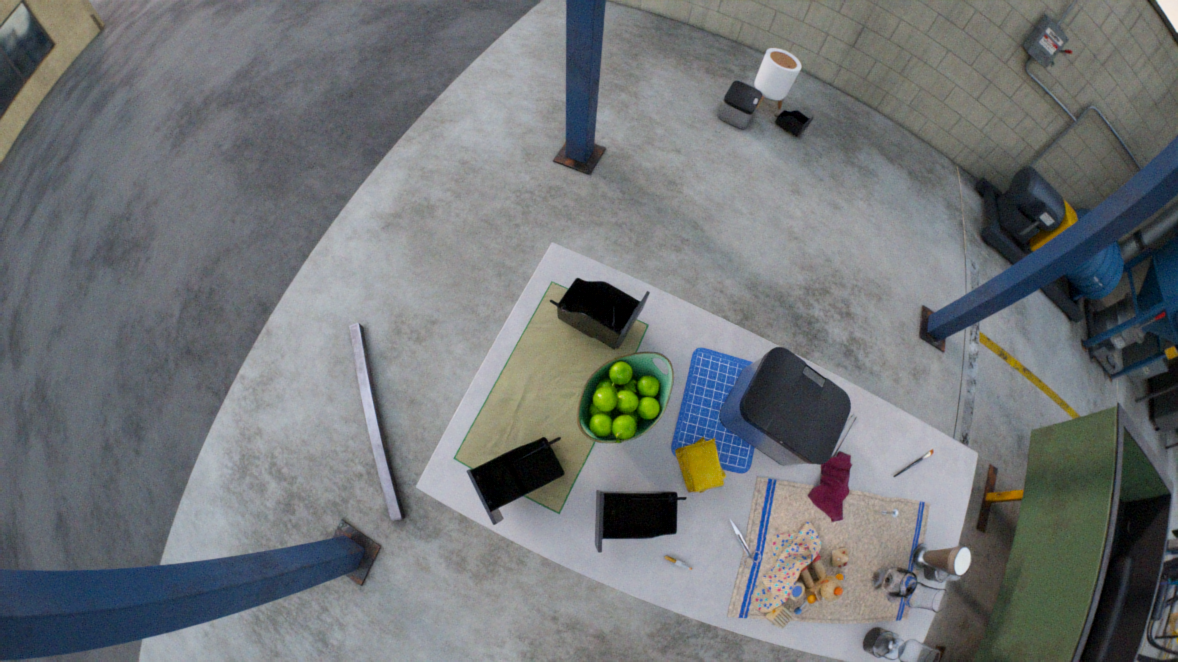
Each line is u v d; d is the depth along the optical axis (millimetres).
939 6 1542
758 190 2214
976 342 1935
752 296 2000
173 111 2610
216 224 2144
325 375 1847
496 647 1479
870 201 2232
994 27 1367
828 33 2239
